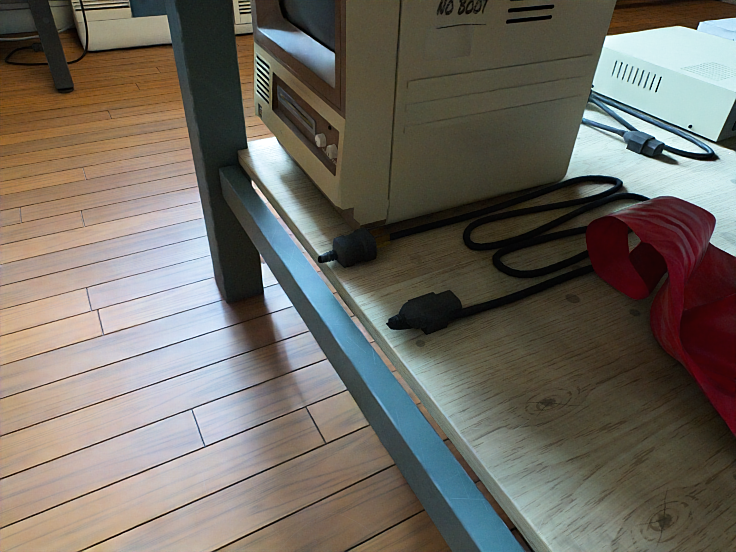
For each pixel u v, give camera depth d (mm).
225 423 643
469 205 592
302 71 505
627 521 315
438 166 524
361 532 546
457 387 390
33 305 792
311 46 511
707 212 420
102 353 723
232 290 799
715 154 719
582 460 346
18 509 552
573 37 510
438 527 365
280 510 561
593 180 646
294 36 539
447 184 543
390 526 552
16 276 843
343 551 531
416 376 397
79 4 1630
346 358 438
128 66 1637
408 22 424
